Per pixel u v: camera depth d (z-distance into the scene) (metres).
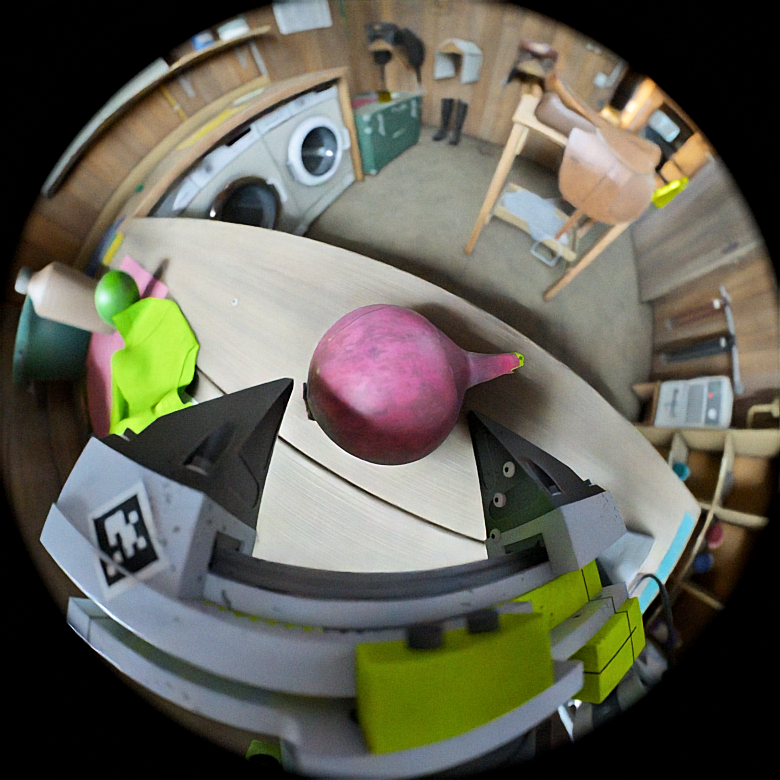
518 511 0.059
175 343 0.146
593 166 0.283
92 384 0.163
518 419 0.130
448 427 0.077
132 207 0.239
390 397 0.063
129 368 0.130
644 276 0.927
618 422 0.123
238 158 0.441
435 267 1.087
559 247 0.723
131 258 0.183
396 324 0.070
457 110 0.876
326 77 0.302
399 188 1.163
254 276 0.149
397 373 0.063
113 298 0.099
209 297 0.151
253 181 0.568
